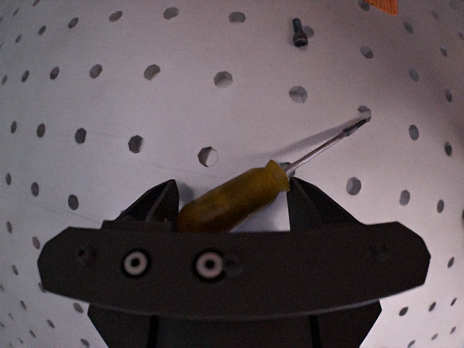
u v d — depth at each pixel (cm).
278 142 13.0
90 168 13.5
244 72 12.7
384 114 12.5
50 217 14.0
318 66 12.5
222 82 14.0
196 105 13.0
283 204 13.2
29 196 14.0
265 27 12.4
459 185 12.5
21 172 13.9
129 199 13.6
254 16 12.4
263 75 12.7
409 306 13.5
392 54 12.1
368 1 11.5
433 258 13.1
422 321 13.6
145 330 5.9
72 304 14.6
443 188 12.7
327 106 12.7
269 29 12.4
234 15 12.8
